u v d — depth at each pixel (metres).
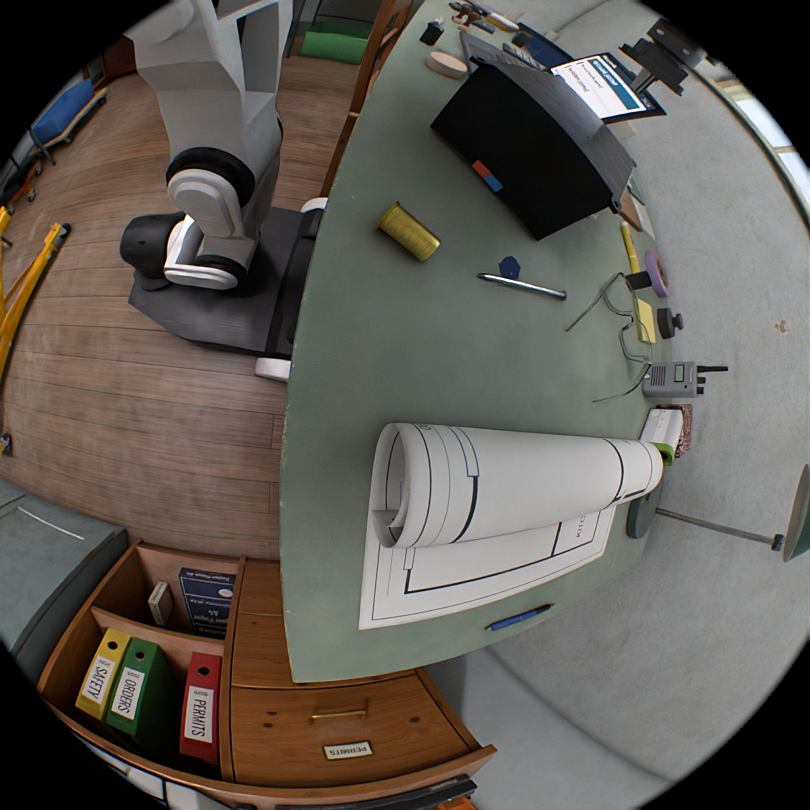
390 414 0.224
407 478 0.161
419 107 0.221
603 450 0.246
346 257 0.205
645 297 0.415
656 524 0.491
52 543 0.309
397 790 0.143
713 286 0.370
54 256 0.420
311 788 0.115
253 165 0.250
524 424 0.278
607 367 0.343
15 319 0.308
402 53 0.205
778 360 0.218
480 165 0.233
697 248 0.390
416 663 0.245
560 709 0.489
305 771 0.155
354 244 0.207
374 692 0.388
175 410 0.749
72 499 0.540
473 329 0.250
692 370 0.304
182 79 0.073
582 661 0.528
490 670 0.782
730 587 0.236
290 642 0.193
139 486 0.689
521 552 0.289
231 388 0.824
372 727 0.291
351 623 0.215
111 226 0.555
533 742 0.379
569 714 0.447
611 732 0.272
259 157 0.254
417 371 0.231
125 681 0.172
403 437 0.173
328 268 0.200
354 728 0.283
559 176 0.189
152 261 0.454
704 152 0.237
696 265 0.406
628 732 0.224
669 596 0.385
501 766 0.305
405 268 0.224
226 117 0.154
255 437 0.859
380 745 0.247
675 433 0.339
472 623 0.270
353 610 0.216
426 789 0.153
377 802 0.118
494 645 0.893
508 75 0.123
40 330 0.441
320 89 0.813
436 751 0.235
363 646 0.220
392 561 0.228
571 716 0.436
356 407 0.213
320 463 0.204
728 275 0.321
